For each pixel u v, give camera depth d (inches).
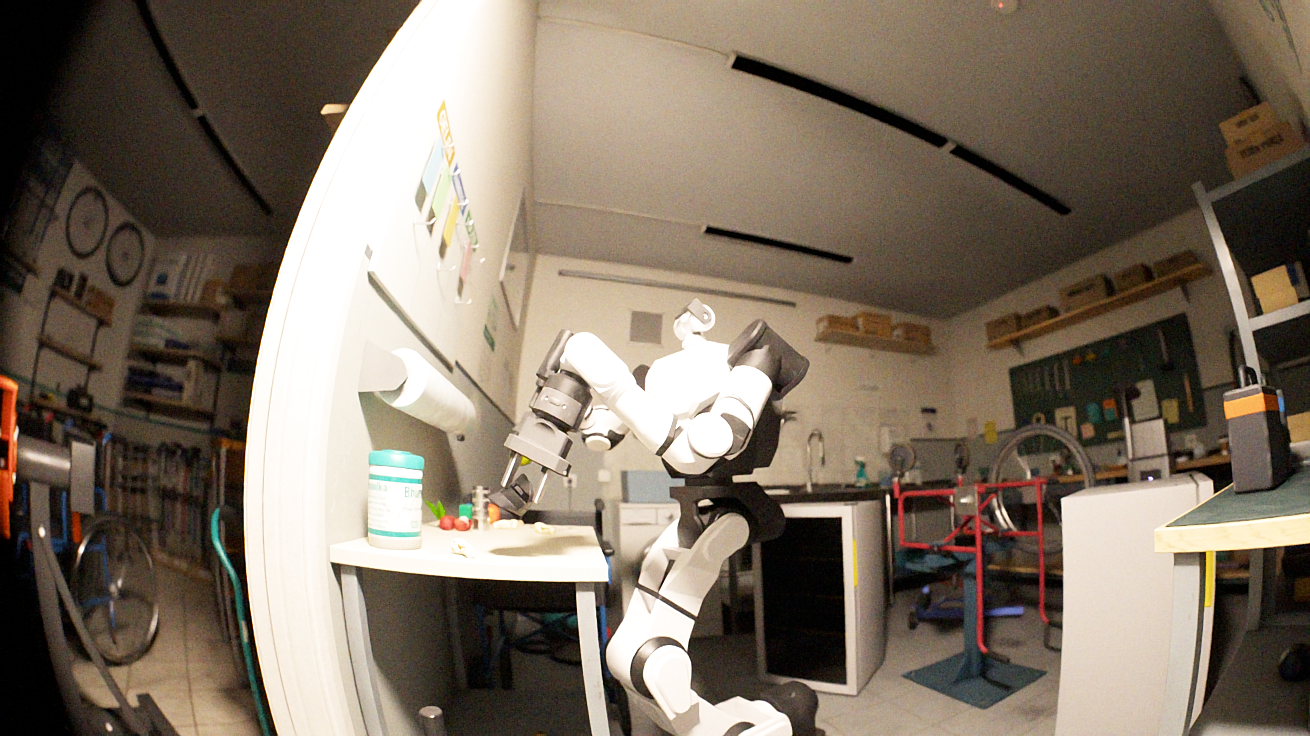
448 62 26.18
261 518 13.08
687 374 38.70
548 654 76.73
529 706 38.09
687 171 91.71
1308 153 22.84
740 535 39.64
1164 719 13.95
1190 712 13.38
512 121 55.09
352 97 47.55
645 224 110.79
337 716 12.62
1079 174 90.12
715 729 33.93
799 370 38.43
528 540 34.71
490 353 70.52
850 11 54.50
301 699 11.19
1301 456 26.84
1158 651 34.36
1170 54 51.00
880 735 51.90
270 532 13.05
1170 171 82.68
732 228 115.71
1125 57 54.93
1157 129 70.34
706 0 51.26
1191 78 54.46
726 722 35.04
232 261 63.88
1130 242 115.69
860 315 157.57
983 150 85.83
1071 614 42.64
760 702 41.29
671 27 55.34
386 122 20.58
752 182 97.42
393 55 20.89
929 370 180.03
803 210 109.54
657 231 114.69
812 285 153.60
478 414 64.02
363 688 16.14
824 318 153.82
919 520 161.80
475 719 31.96
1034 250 128.34
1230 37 39.48
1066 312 128.01
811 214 111.43
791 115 77.26
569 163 83.55
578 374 28.34
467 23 25.64
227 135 35.38
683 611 34.82
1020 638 82.64
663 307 134.43
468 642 47.42
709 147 84.75
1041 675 62.11
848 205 107.80
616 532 103.86
